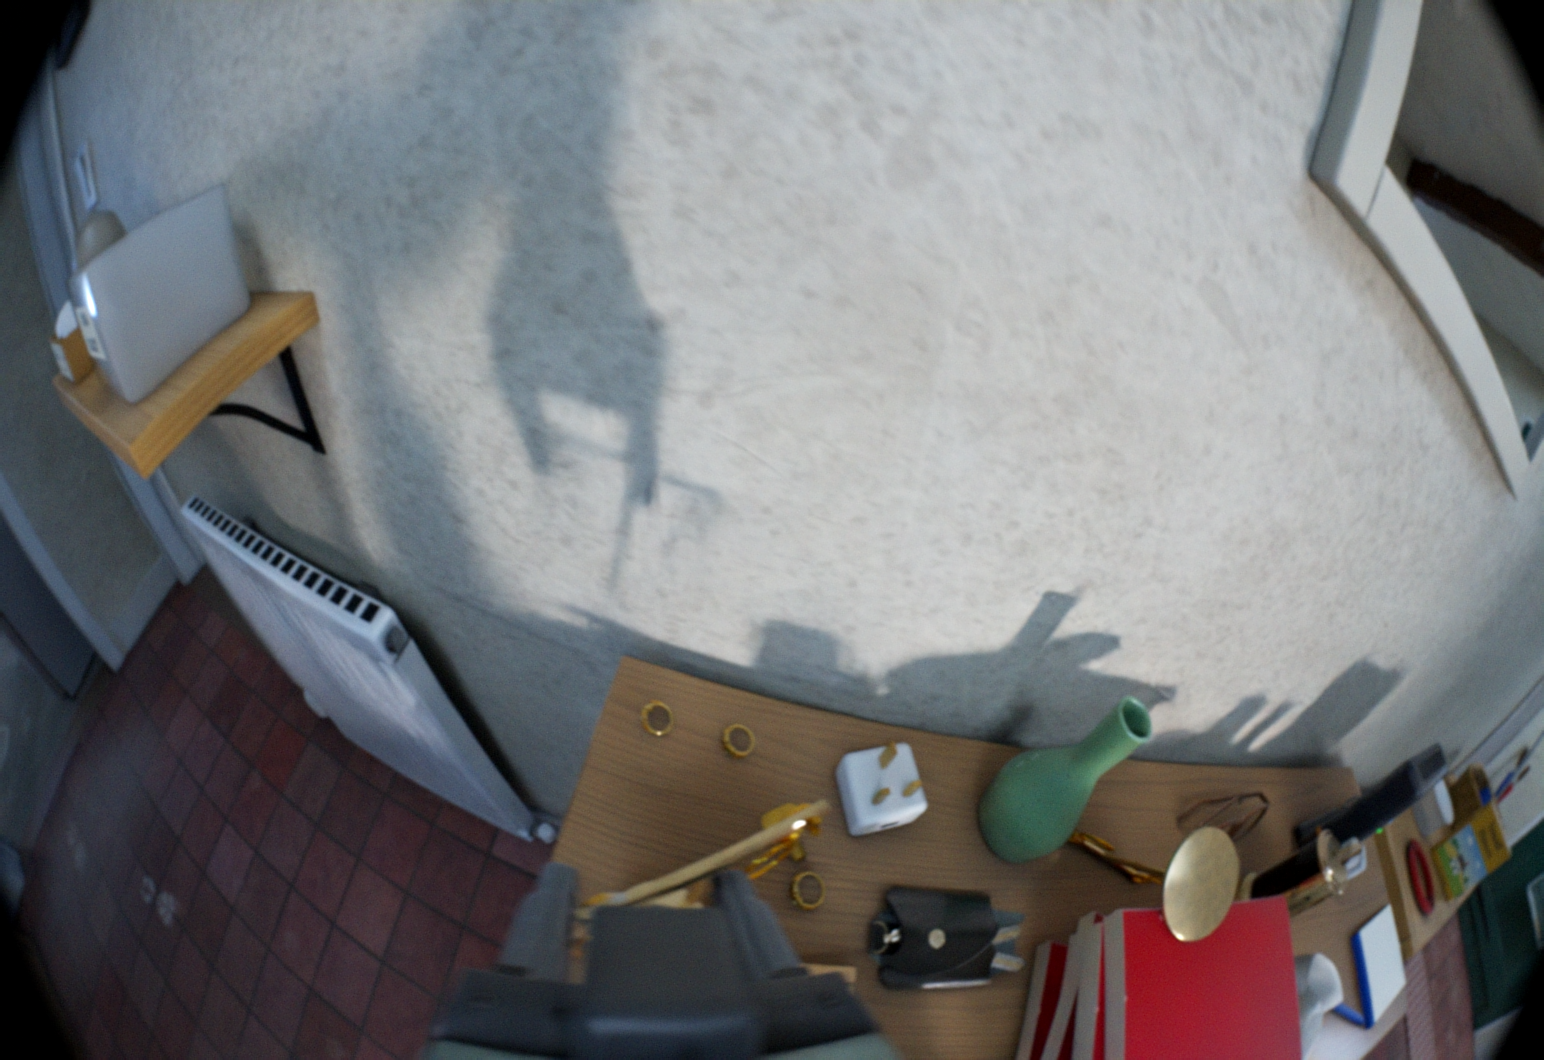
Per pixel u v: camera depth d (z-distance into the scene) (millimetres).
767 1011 68
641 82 148
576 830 260
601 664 407
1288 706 312
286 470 338
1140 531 234
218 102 118
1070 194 148
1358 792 317
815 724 339
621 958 55
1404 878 272
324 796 767
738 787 299
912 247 176
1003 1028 209
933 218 167
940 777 324
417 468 299
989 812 286
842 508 261
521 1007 56
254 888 550
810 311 200
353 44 123
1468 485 126
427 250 197
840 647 335
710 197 175
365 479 318
